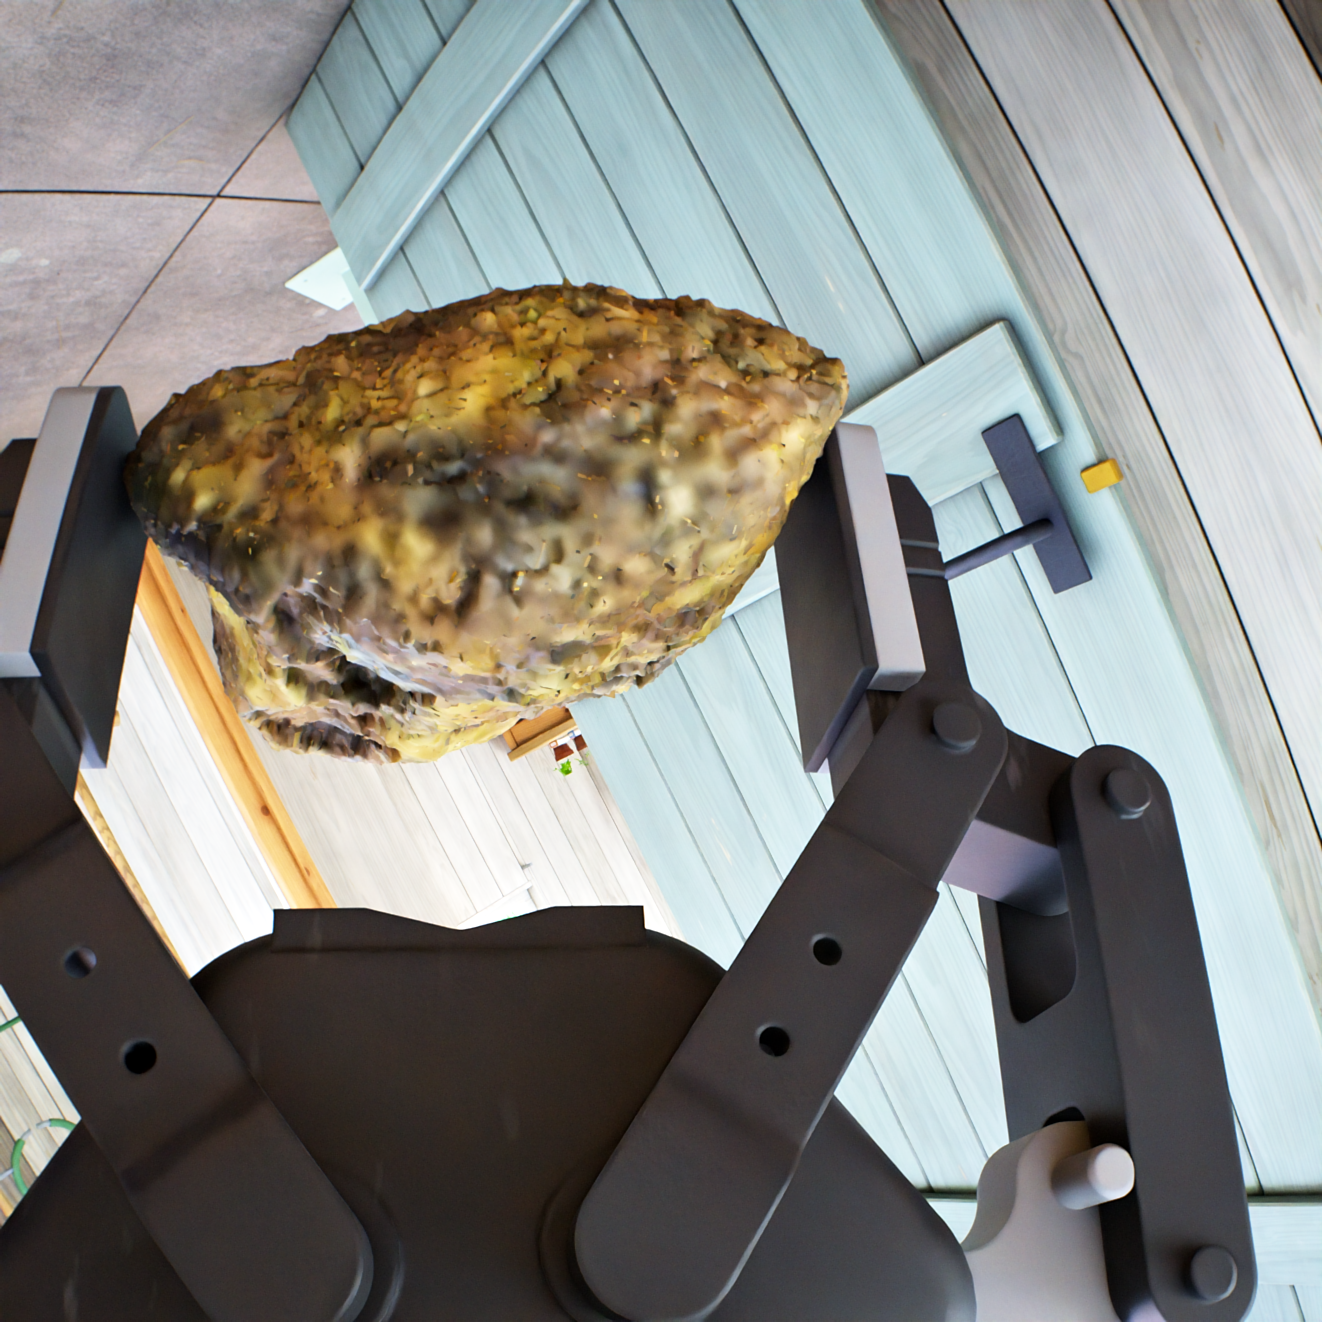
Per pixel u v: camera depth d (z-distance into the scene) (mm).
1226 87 833
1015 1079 120
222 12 981
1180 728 923
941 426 905
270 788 1941
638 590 110
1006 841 114
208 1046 76
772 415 108
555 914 94
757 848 1338
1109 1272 100
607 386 102
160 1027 76
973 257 825
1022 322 830
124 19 909
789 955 90
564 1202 84
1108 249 950
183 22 964
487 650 110
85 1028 74
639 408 103
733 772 1302
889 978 92
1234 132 850
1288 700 1063
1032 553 931
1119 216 931
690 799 1373
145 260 1386
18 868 77
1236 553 1025
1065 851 111
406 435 100
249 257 1537
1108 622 918
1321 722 1056
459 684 116
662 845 1451
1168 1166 98
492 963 90
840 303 920
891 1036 1346
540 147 1022
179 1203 70
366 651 112
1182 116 863
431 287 1222
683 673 1275
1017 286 818
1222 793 926
